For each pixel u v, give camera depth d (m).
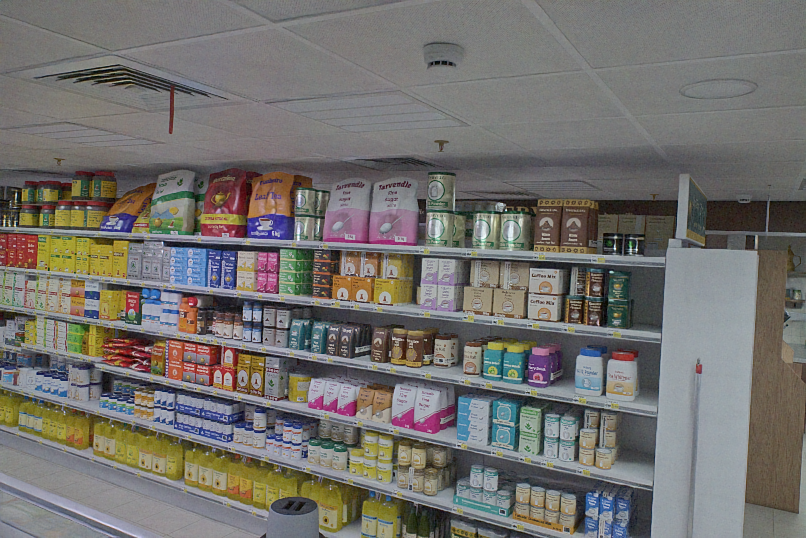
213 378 4.217
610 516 2.941
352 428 3.794
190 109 2.518
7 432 5.313
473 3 1.314
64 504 2.166
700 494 2.741
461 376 3.300
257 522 3.975
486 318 3.236
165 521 4.104
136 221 4.693
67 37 1.674
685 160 3.150
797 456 4.784
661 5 1.274
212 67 1.899
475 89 1.997
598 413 3.067
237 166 4.362
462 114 2.367
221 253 4.191
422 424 3.426
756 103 1.993
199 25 1.534
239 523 4.050
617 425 3.095
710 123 2.305
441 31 1.490
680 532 2.778
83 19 1.533
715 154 2.938
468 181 4.535
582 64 1.680
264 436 4.037
